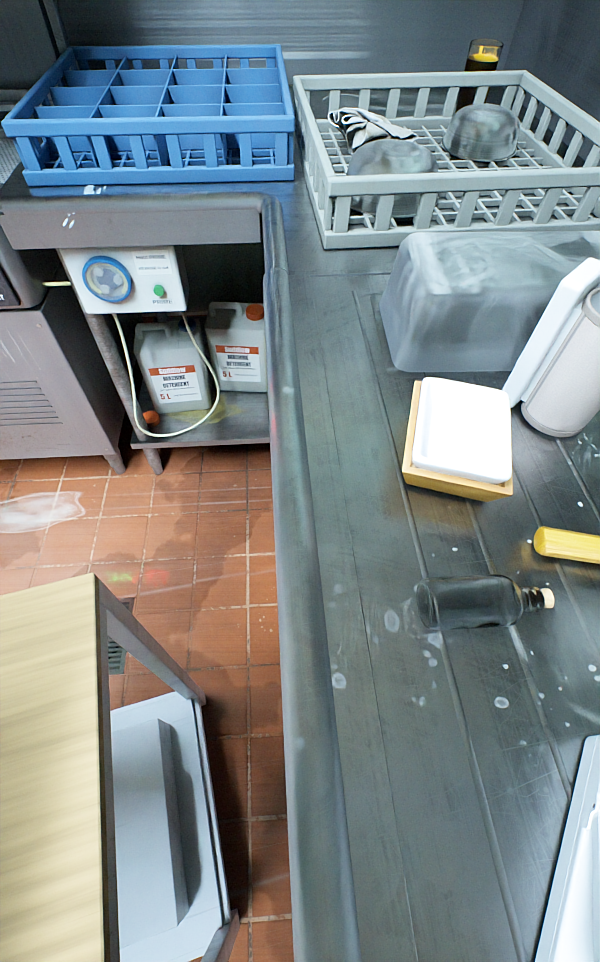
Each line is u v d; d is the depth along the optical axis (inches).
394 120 38.10
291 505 15.90
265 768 40.03
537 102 35.23
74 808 13.86
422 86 36.39
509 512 16.48
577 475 17.44
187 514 55.33
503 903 10.33
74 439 50.55
